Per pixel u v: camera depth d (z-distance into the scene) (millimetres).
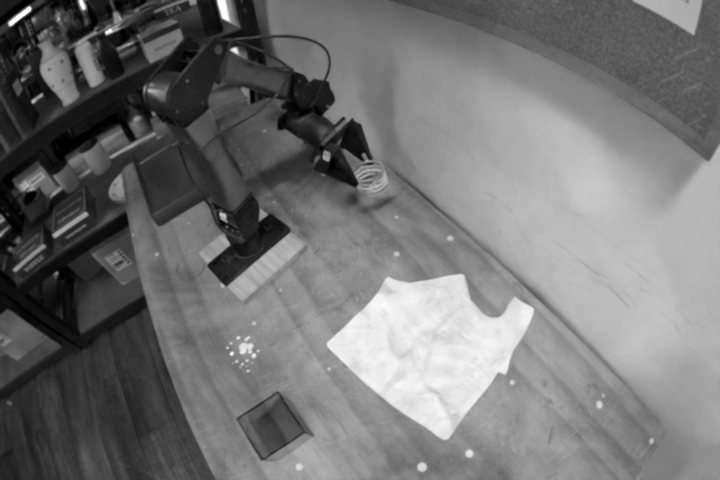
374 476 437
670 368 385
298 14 875
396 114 754
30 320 1070
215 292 660
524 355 542
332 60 862
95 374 1315
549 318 582
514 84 451
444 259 685
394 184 831
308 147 946
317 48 894
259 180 870
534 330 570
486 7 382
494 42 438
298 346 583
